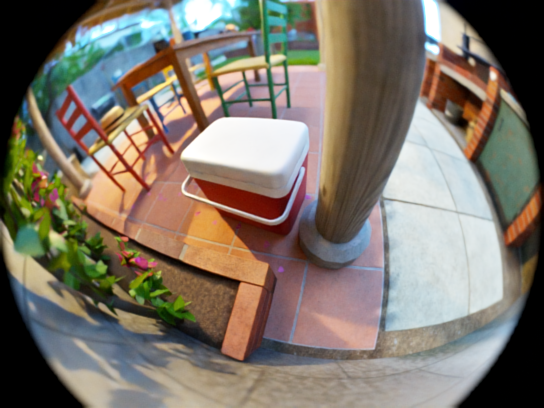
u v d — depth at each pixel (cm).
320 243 49.8
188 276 43.7
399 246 55.2
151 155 122.3
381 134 18.4
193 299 39.7
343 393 15.6
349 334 42.2
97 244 43.2
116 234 56.4
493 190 47.2
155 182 98.6
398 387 12.1
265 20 48.1
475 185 59.7
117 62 233.6
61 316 5.9
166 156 114.4
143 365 11.7
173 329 34.0
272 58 82.7
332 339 42.5
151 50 332.5
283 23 62.7
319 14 122.3
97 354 6.7
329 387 18.8
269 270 41.6
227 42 103.2
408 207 63.4
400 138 18.7
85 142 221.9
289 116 117.2
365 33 8.9
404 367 21.0
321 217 44.9
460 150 80.8
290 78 184.2
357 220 37.5
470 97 64.0
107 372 5.3
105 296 17.6
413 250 52.7
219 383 16.1
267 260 61.4
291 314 49.6
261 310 38.9
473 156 67.8
